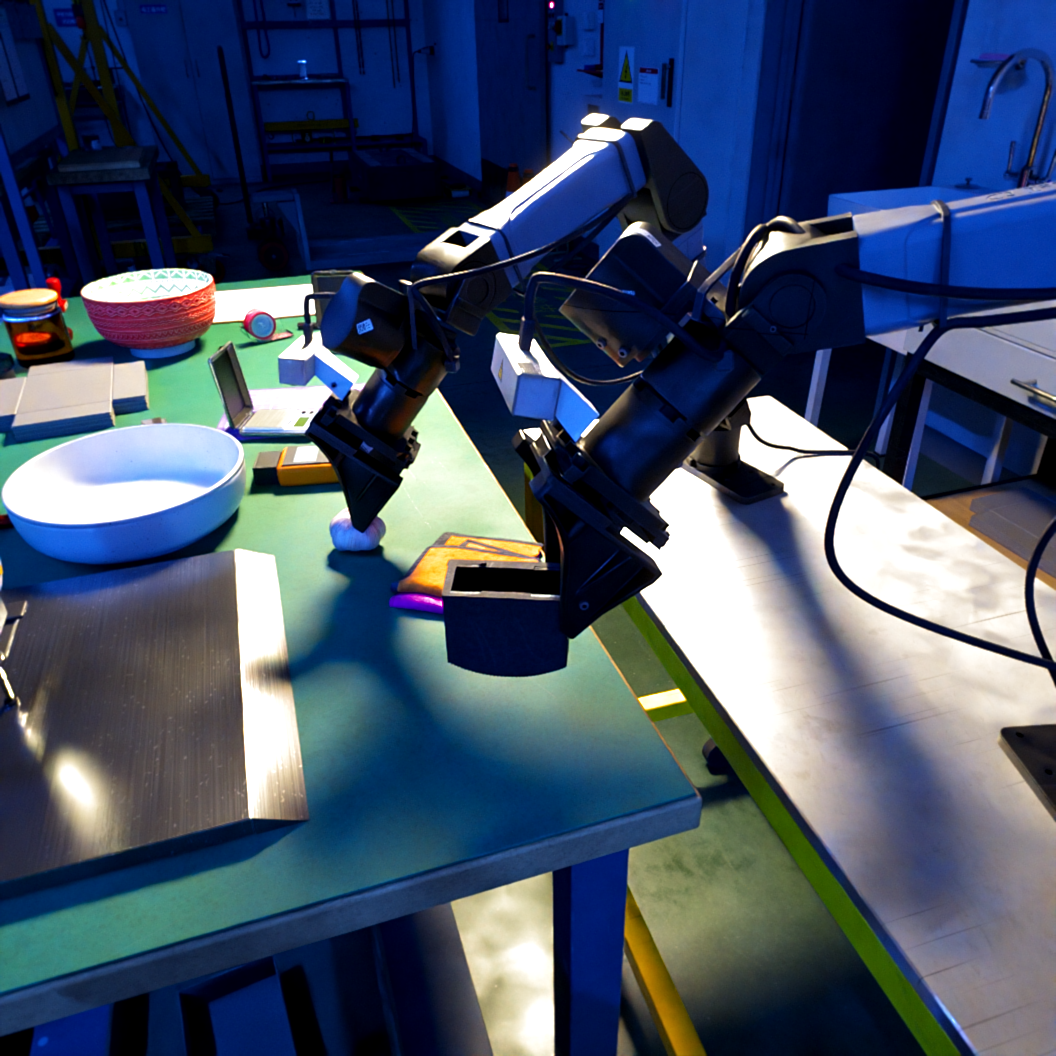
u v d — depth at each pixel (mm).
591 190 810
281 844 569
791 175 3602
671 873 1499
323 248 5472
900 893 578
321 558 875
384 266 5321
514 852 565
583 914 706
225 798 583
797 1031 1262
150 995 1132
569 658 731
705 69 3488
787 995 1308
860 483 1088
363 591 823
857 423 3150
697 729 1802
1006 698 742
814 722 720
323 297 788
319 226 6423
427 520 939
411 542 899
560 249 5648
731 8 3407
